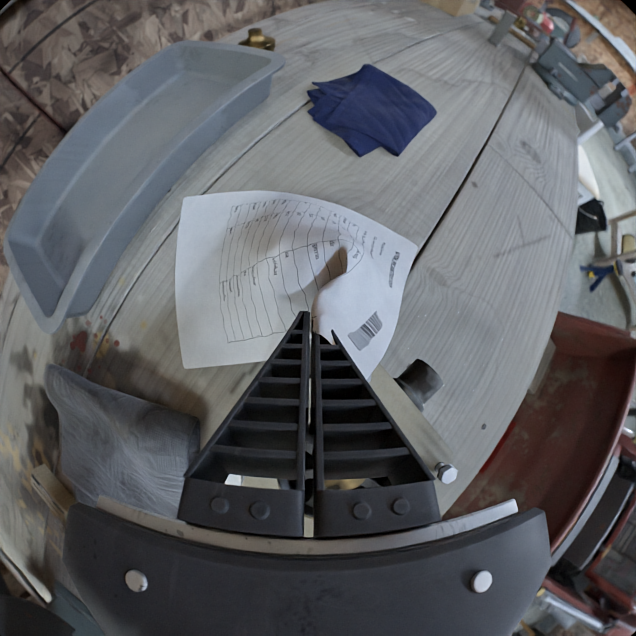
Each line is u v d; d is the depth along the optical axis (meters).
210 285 0.174
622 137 1.214
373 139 0.190
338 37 0.217
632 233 1.235
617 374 0.569
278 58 0.152
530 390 0.905
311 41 0.213
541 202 0.213
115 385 0.177
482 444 0.190
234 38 0.209
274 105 0.200
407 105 0.186
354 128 0.186
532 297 0.202
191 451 0.175
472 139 0.212
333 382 0.085
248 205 0.187
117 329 0.180
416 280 0.195
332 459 0.062
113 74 0.142
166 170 0.163
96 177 0.182
